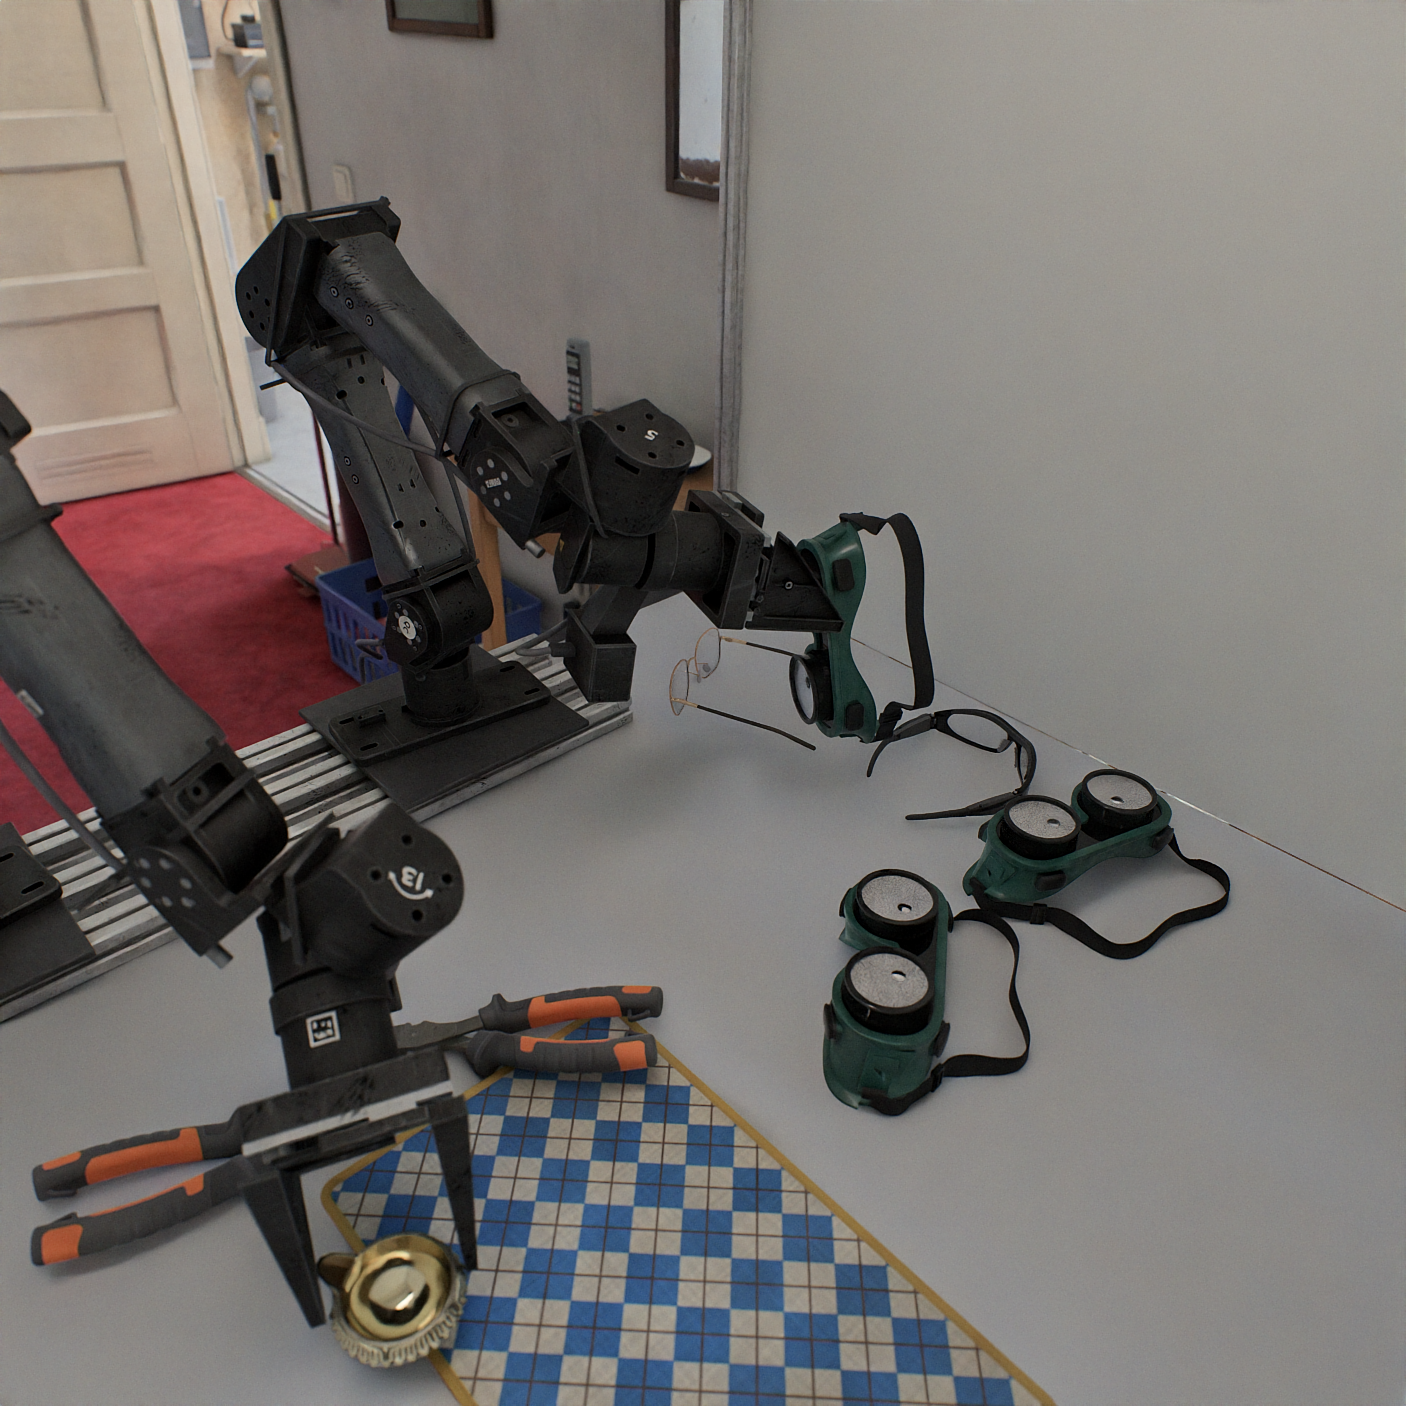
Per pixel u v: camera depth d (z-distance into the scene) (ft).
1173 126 2.634
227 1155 2.228
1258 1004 2.625
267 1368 1.922
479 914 2.843
